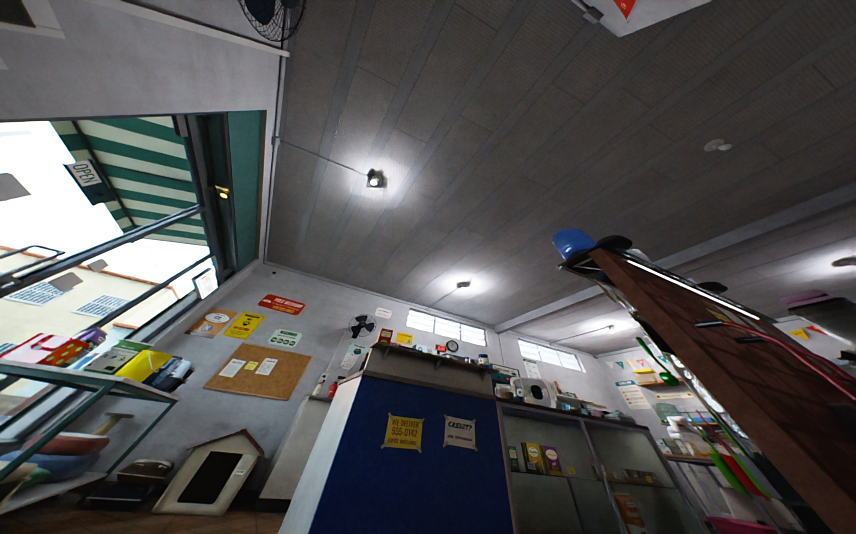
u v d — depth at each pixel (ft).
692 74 5.184
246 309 10.358
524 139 6.581
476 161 7.206
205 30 3.713
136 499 4.955
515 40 5.036
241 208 7.908
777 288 10.415
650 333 3.763
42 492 3.765
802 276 9.688
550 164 7.063
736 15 4.472
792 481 2.055
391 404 4.232
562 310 12.664
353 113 6.487
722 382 2.670
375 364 4.667
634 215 8.178
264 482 6.253
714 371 2.763
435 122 6.462
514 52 5.187
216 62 4.225
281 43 5.280
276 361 9.279
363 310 12.873
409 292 13.847
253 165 7.149
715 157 6.463
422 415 4.306
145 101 3.599
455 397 4.831
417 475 3.619
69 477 4.495
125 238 4.825
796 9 4.341
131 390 4.137
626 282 4.162
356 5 4.853
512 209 8.483
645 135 6.209
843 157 6.159
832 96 5.236
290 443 6.750
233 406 7.813
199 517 4.959
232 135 5.725
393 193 8.444
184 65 3.794
